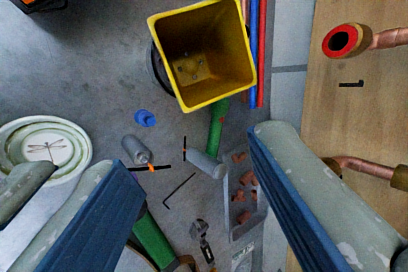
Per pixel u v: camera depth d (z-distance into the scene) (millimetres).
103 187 54
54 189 256
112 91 268
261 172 52
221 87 213
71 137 245
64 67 231
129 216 62
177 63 236
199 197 426
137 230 321
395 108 207
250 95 433
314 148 293
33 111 224
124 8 253
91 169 60
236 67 204
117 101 275
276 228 602
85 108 254
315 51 257
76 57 235
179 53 234
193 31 208
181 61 237
